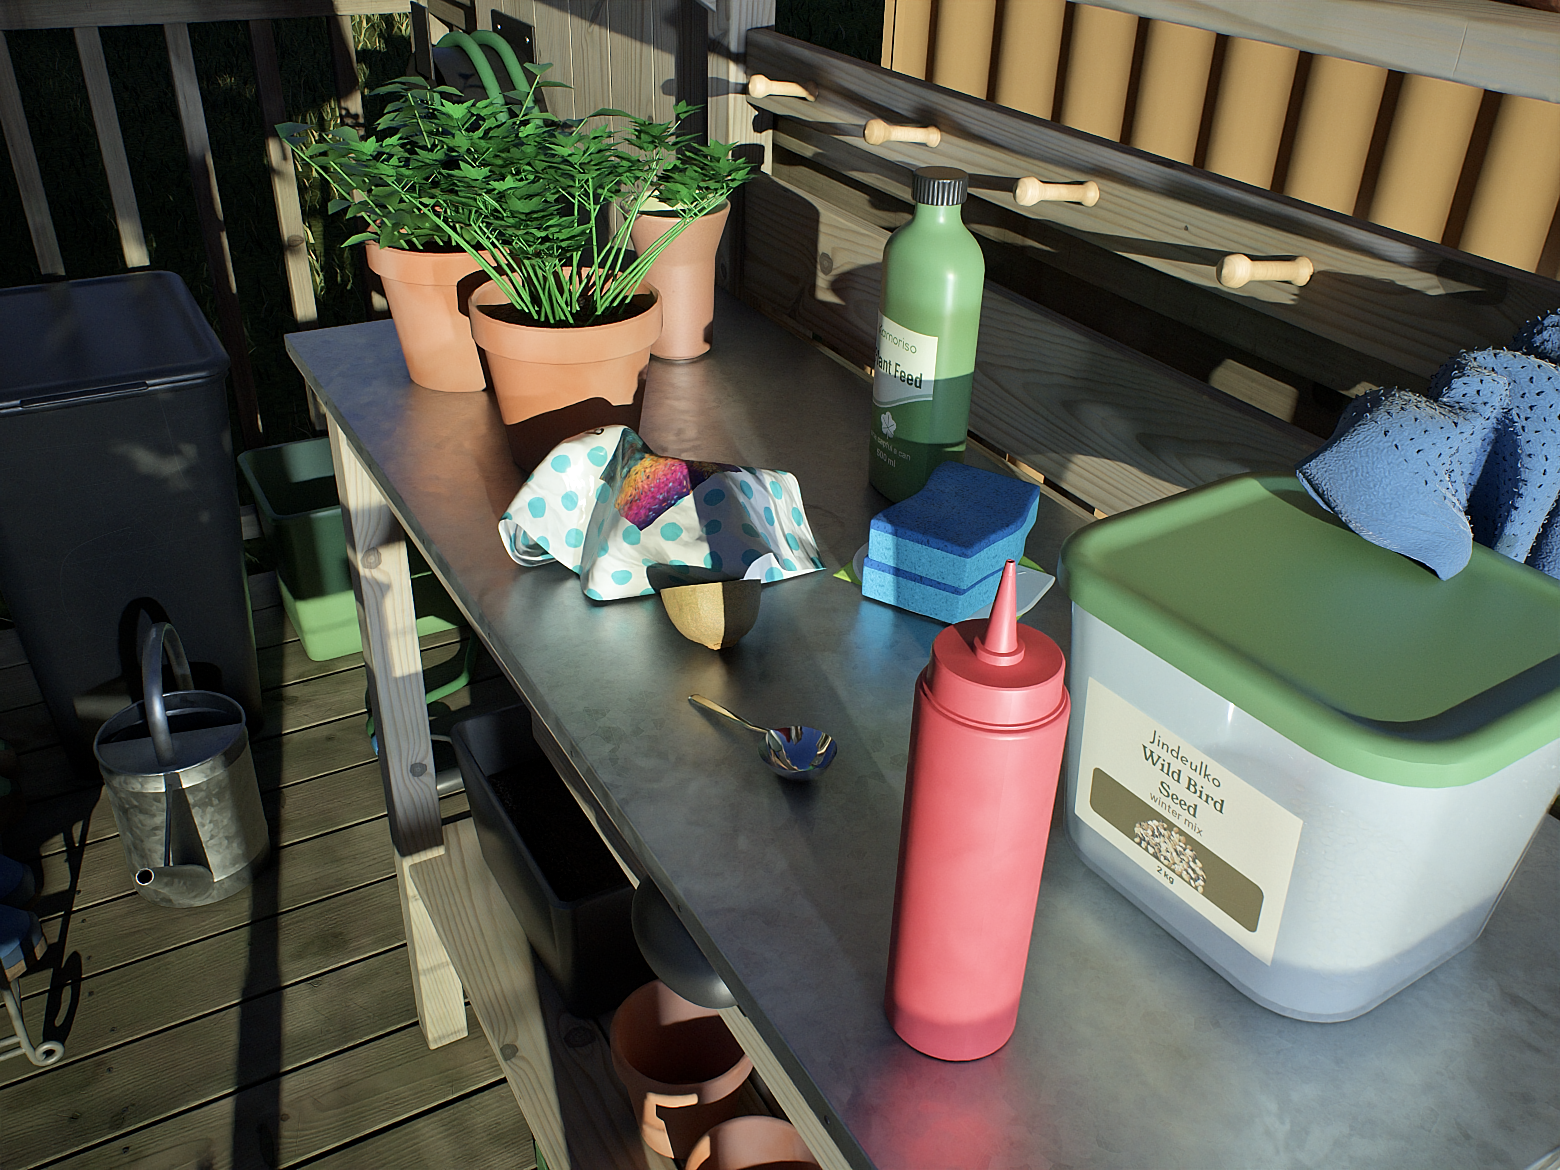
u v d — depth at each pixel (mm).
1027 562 863
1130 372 869
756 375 1119
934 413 879
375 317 2327
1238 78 2037
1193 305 856
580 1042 1234
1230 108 2060
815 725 711
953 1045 522
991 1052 530
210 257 2154
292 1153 1450
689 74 1330
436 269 1001
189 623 1906
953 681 451
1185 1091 520
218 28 7401
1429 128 1903
